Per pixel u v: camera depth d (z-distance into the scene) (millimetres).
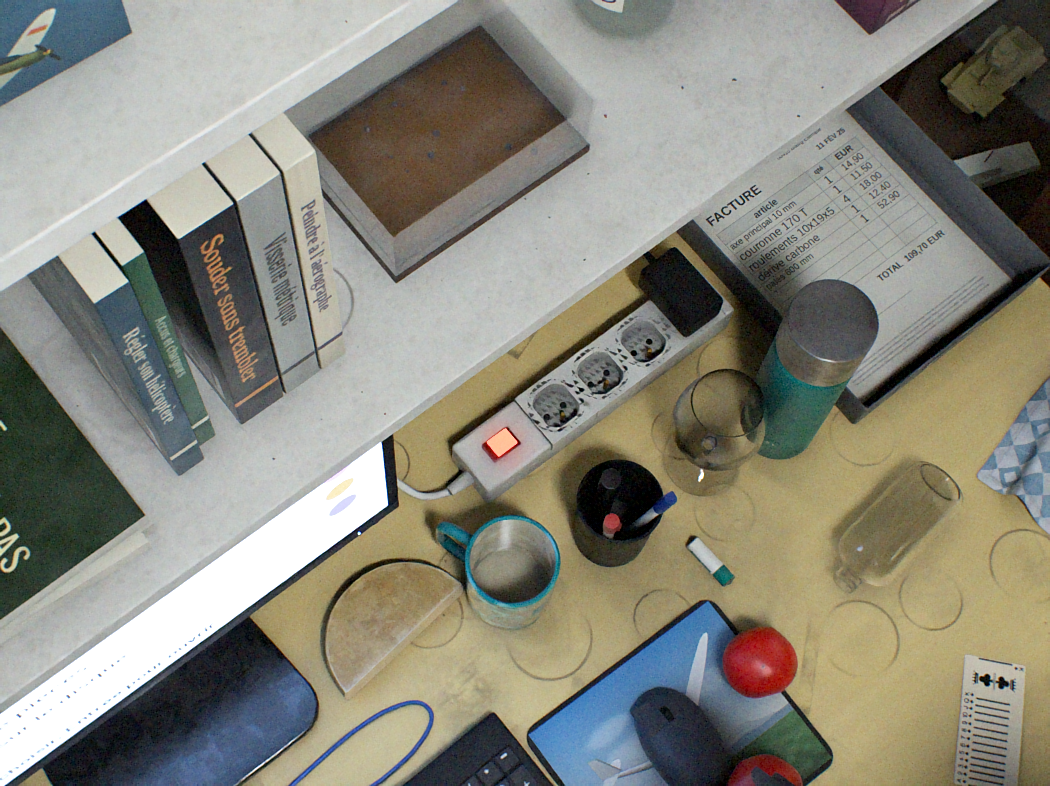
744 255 1546
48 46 528
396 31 573
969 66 1889
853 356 1256
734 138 1000
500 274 958
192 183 707
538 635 1405
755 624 1418
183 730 1348
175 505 895
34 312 935
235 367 844
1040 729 1394
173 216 701
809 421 1381
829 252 1552
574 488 1457
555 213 975
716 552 1441
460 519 1441
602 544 1363
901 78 1618
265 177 710
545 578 1418
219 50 553
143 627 1118
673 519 1450
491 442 1419
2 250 521
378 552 1426
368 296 949
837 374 1279
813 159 1590
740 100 1011
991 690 1403
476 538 1337
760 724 1382
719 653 1403
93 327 762
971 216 1562
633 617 1415
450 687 1384
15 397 877
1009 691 1404
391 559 1424
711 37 1027
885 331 1523
